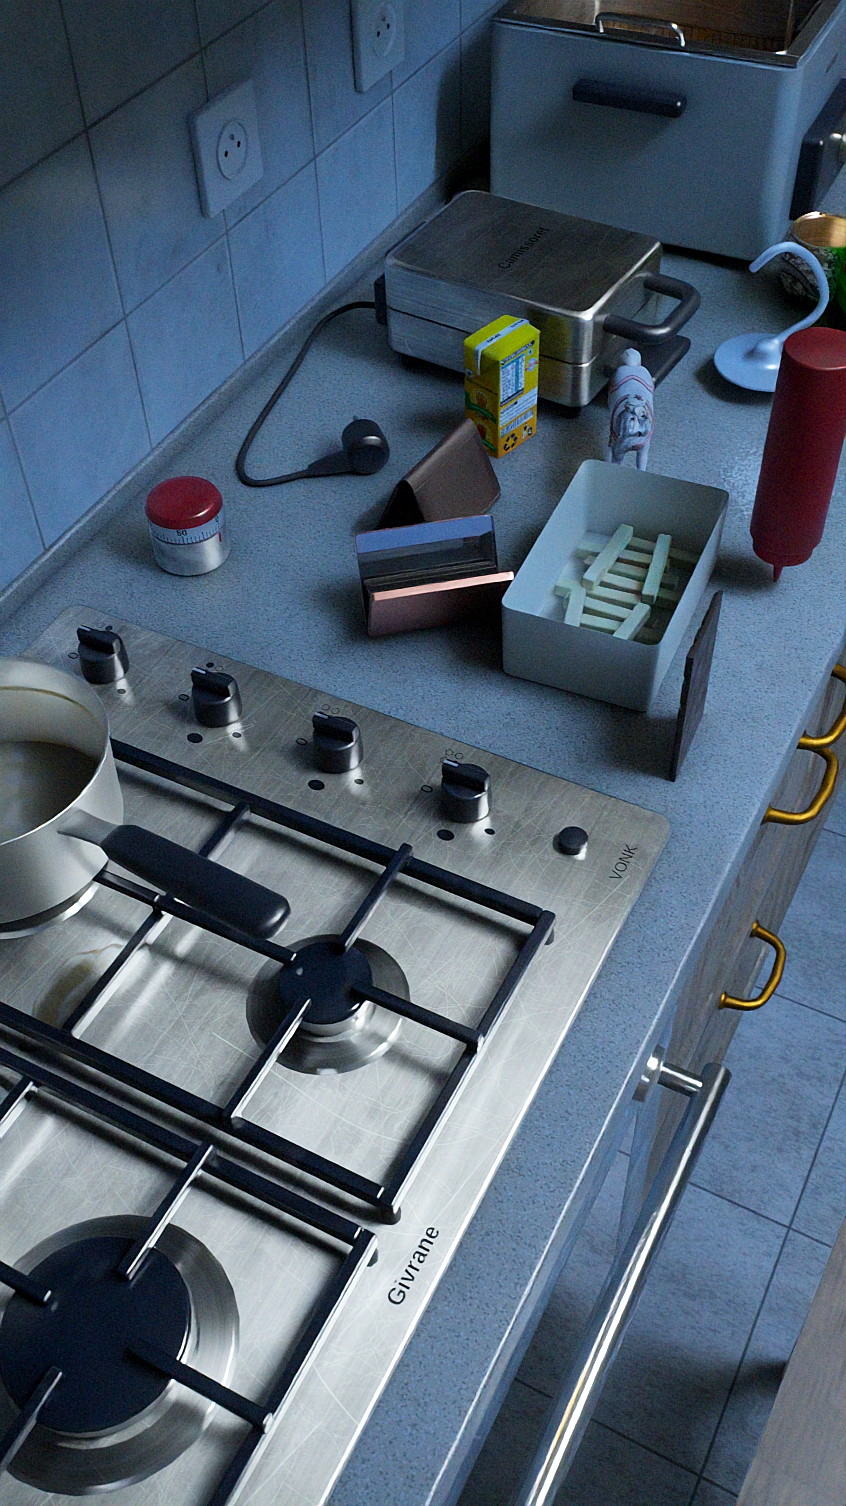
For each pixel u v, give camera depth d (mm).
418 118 1489
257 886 779
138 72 1079
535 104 1439
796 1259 1697
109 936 928
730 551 1176
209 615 1141
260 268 1314
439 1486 712
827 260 1361
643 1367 1620
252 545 1198
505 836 974
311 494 1242
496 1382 768
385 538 1105
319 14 1267
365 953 909
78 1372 719
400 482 1147
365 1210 799
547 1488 884
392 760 1024
